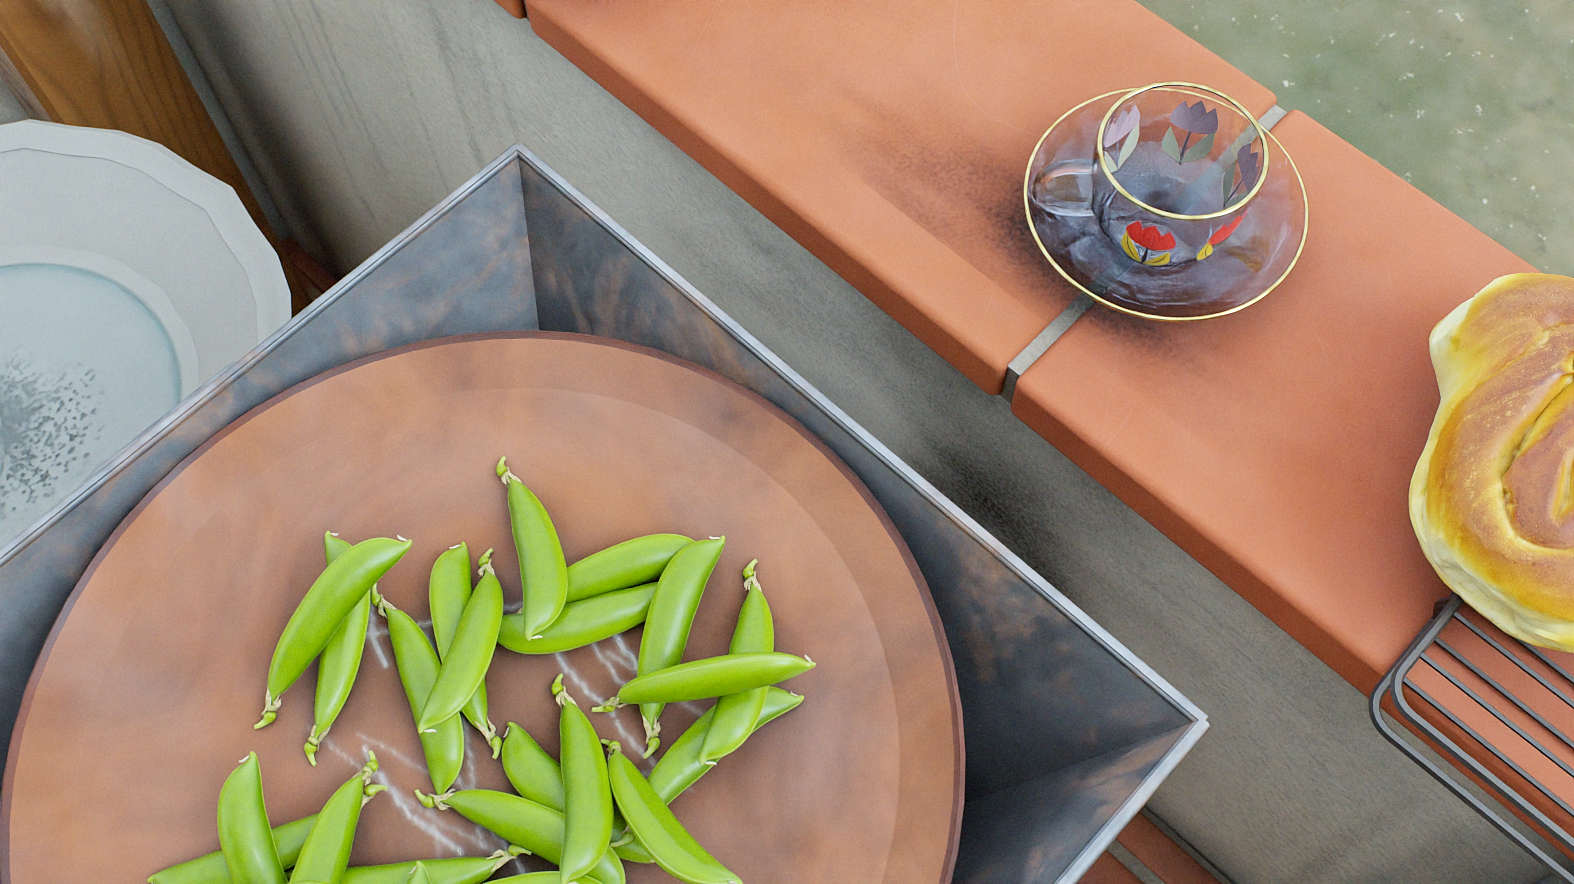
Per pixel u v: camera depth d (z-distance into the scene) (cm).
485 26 85.8
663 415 60.9
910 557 57.2
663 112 71.2
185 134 129.5
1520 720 57.2
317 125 129.4
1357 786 71.1
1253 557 60.3
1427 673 58.1
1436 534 55.3
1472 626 56.0
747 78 71.2
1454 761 58.8
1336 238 66.8
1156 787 52.4
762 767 54.7
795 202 68.1
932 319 65.7
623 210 89.8
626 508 59.2
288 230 172.1
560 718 54.9
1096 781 55.5
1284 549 60.4
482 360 61.6
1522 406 55.1
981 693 60.1
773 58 71.7
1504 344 56.5
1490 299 58.3
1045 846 54.1
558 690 55.6
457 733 54.2
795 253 76.3
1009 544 81.1
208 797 54.3
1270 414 63.0
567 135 88.1
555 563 56.1
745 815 54.0
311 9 107.8
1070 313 65.7
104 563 57.5
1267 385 63.6
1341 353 64.3
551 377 61.5
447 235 64.0
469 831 53.7
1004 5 72.9
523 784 53.5
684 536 57.8
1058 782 58.1
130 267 102.4
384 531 58.9
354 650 55.7
